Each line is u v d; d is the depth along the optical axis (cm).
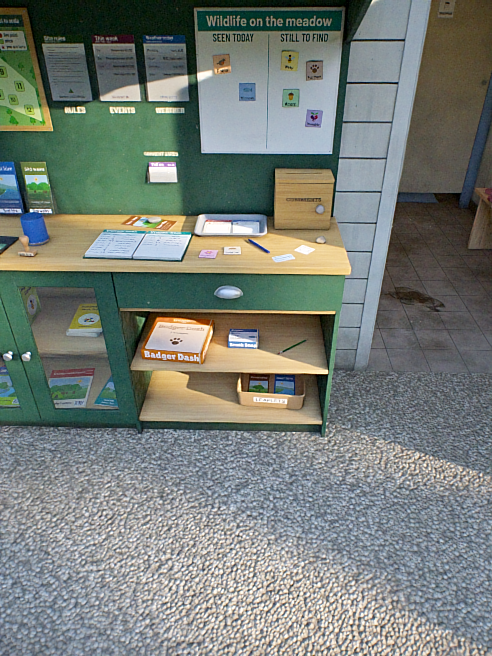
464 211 447.2
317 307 180.2
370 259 223.8
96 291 179.3
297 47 171.0
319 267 168.9
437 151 426.9
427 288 332.1
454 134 418.6
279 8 164.7
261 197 202.2
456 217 435.4
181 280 175.6
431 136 420.1
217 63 174.1
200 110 183.6
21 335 191.7
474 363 265.3
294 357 206.8
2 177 200.0
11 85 180.4
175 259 172.8
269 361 204.6
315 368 200.8
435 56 386.3
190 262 172.1
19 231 194.6
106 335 190.5
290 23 167.0
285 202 188.7
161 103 183.0
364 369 259.0
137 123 187.3
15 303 183.4
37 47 173.9
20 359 198.7
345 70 174.9
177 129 188.1
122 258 174.1
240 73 176.1
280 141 189.0
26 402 212.1
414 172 437.8
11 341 193.6
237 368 200.9
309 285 175.1
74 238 189.0
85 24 169.4
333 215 212.4
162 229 195.7
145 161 195.3
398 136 192.4
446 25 374.4
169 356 203.2
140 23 168.8
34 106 184.2
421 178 440.6
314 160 193.1
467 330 291.0
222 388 234.2
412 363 265.4
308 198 187.5
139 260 173.5
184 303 181.0
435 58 387.0
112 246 179.7
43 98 182.6
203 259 174.0
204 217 203.1
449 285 335.4
